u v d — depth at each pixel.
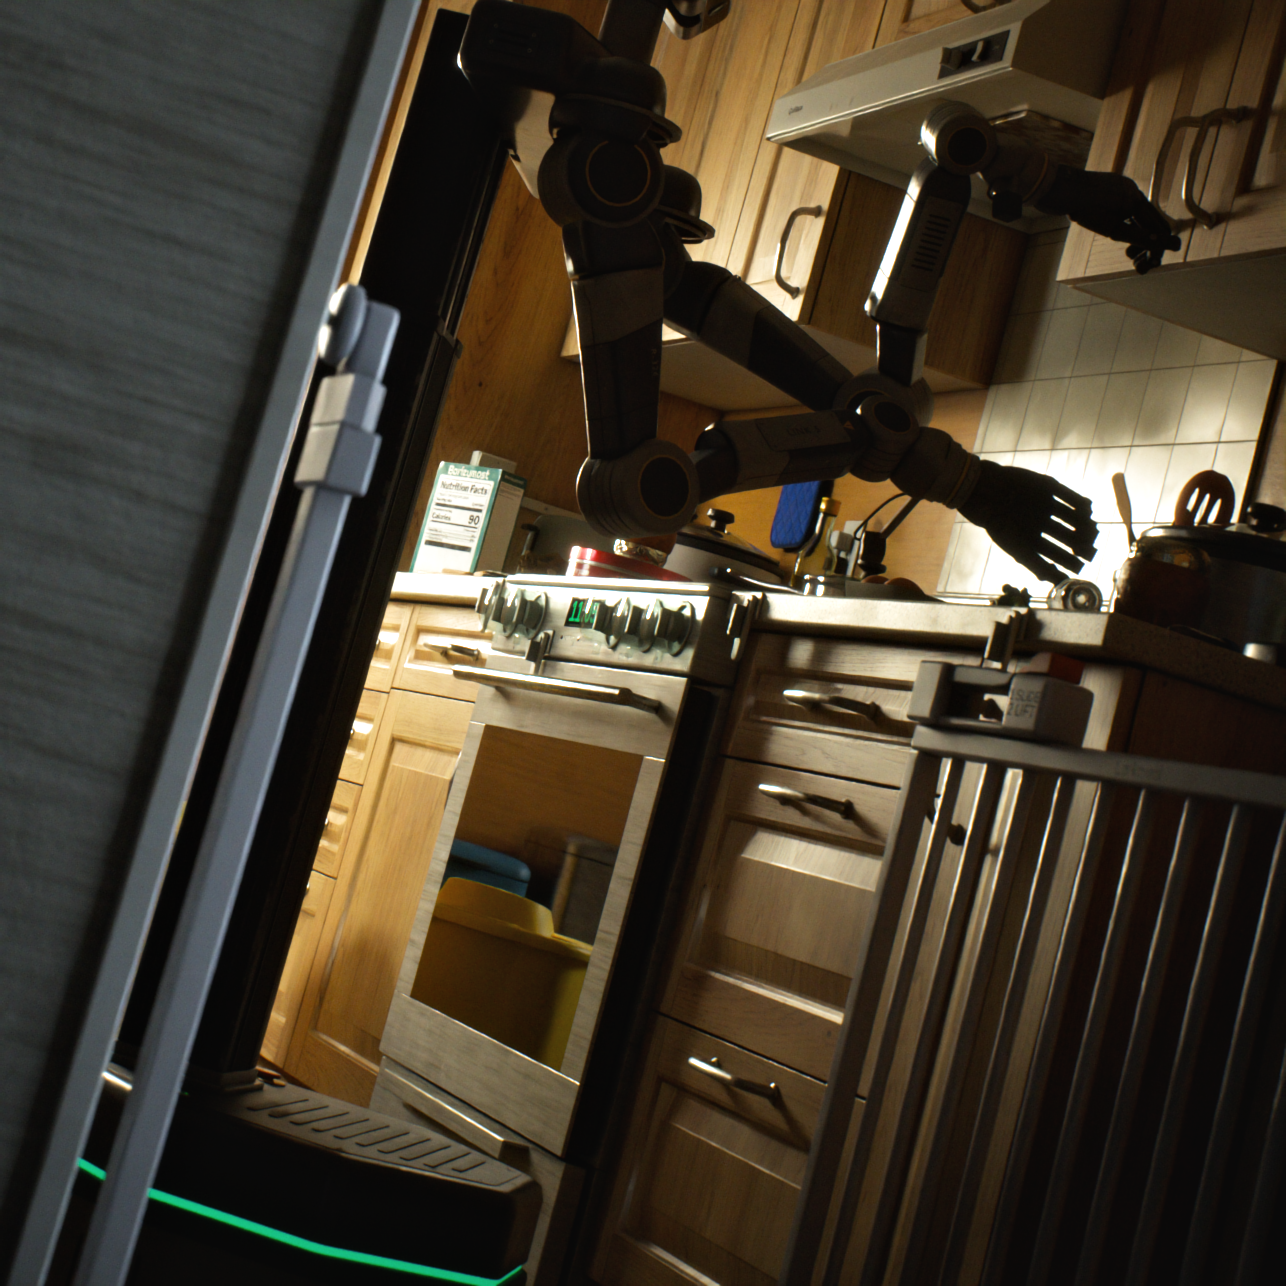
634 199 2.951
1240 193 3.529
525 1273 3.102
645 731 3.792
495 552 5.249
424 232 3.172
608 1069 3.675
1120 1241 2.855
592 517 2.979
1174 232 3.626
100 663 1.573
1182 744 2.904
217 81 1.609
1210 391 4.091
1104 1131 2.857
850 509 5.046
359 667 3.186
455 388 5.564
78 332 1.580
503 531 5.257
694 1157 3.440
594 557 4.573
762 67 5.113
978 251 4.706
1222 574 3.408
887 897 2.476
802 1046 3.274
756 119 5.046
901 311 3.261
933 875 2.430
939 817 2.438
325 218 1.616
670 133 2.999
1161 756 2.897
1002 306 4.712
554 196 2.981
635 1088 3.640
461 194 3.173
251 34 1.615
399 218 3.180
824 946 3.298
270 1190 2.832
